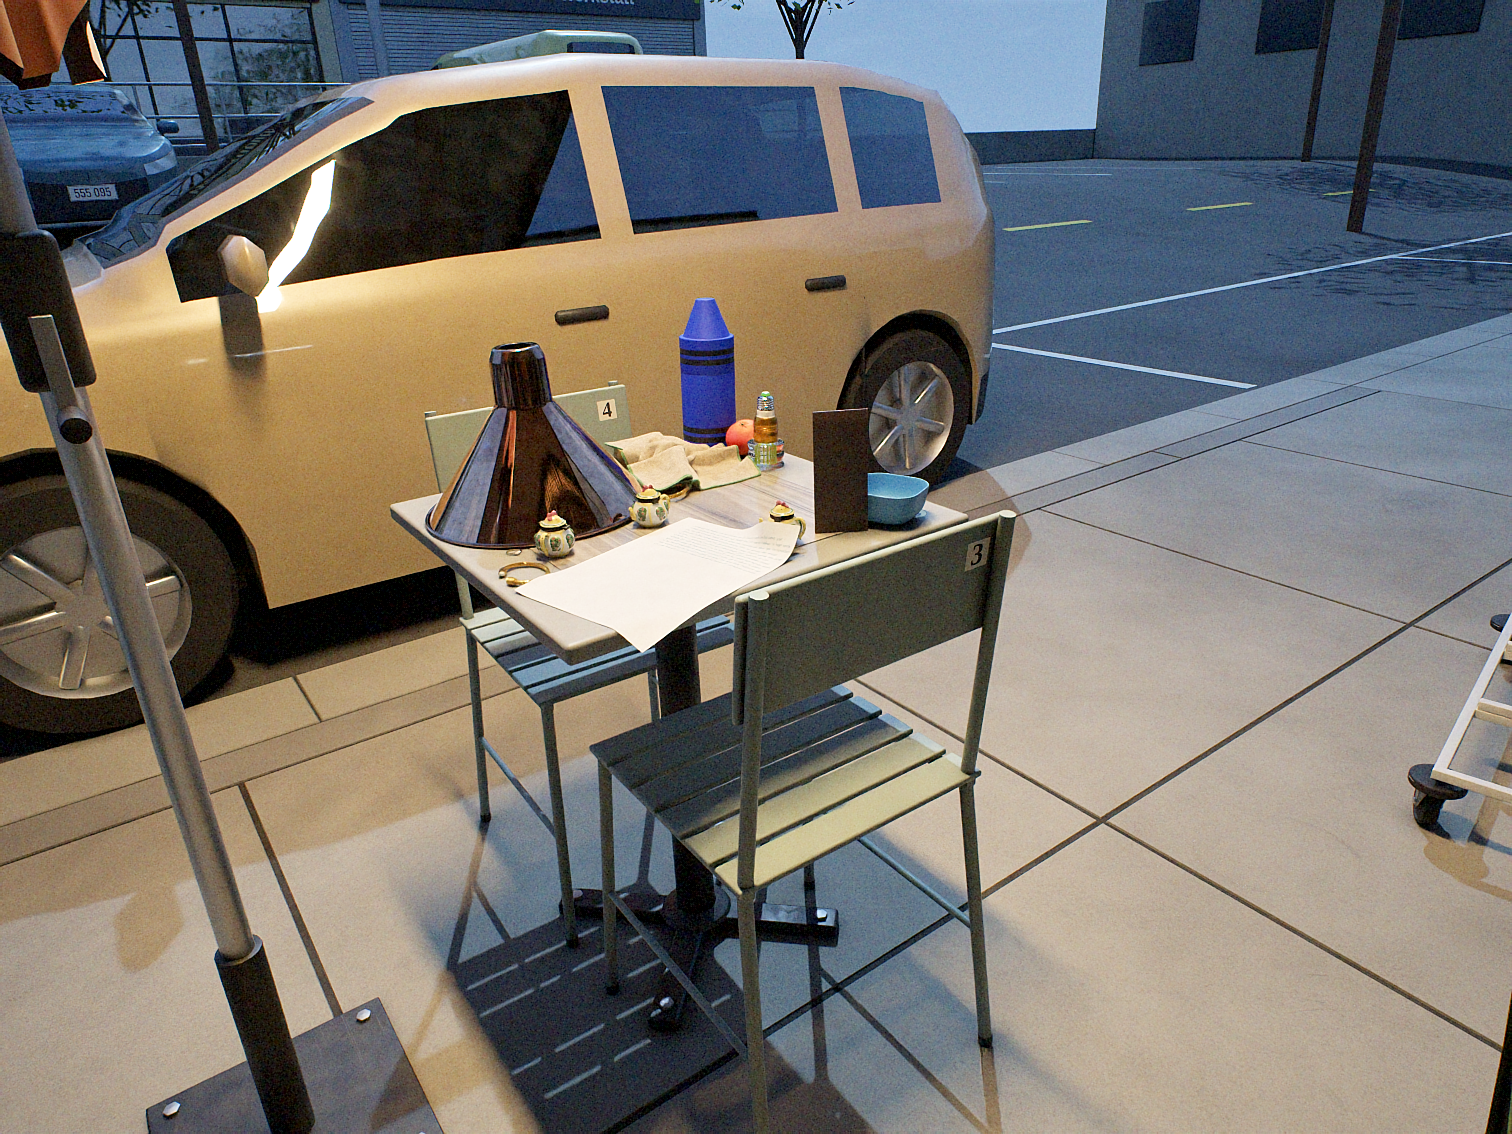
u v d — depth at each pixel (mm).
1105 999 1491
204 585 2317
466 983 1566
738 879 1083
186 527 2260
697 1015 1492
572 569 1196
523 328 2571
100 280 2119
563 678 1537
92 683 2282
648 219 4484
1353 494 3509
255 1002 1217
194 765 1103
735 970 1571
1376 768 2003
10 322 878
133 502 2183
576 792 2027
